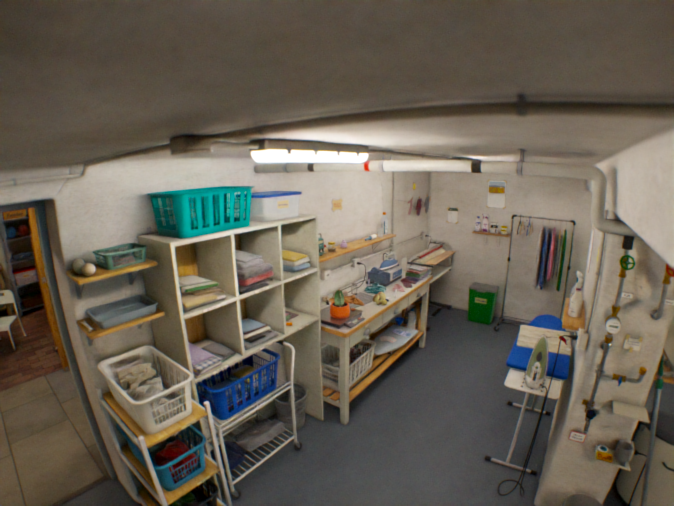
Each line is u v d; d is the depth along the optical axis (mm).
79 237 1580
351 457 2443
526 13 182
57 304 1759
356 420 2860
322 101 509
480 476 2158
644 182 719
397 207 4312
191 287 1806
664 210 538
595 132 682
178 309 1686
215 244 1995
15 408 2683
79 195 1552
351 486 2172
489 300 4474
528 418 2690
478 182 4602
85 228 1600
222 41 247
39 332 4306
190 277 1949
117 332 1802
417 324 4224
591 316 1550
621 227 1213
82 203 1570
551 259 3729
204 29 220
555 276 4208
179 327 1723
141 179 1811
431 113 501
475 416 2805
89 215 1608
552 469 1739
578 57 243
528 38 223
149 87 357
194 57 274
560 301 4219
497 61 286
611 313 1443
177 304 1681
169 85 360
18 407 2703
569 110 385
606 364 1484
